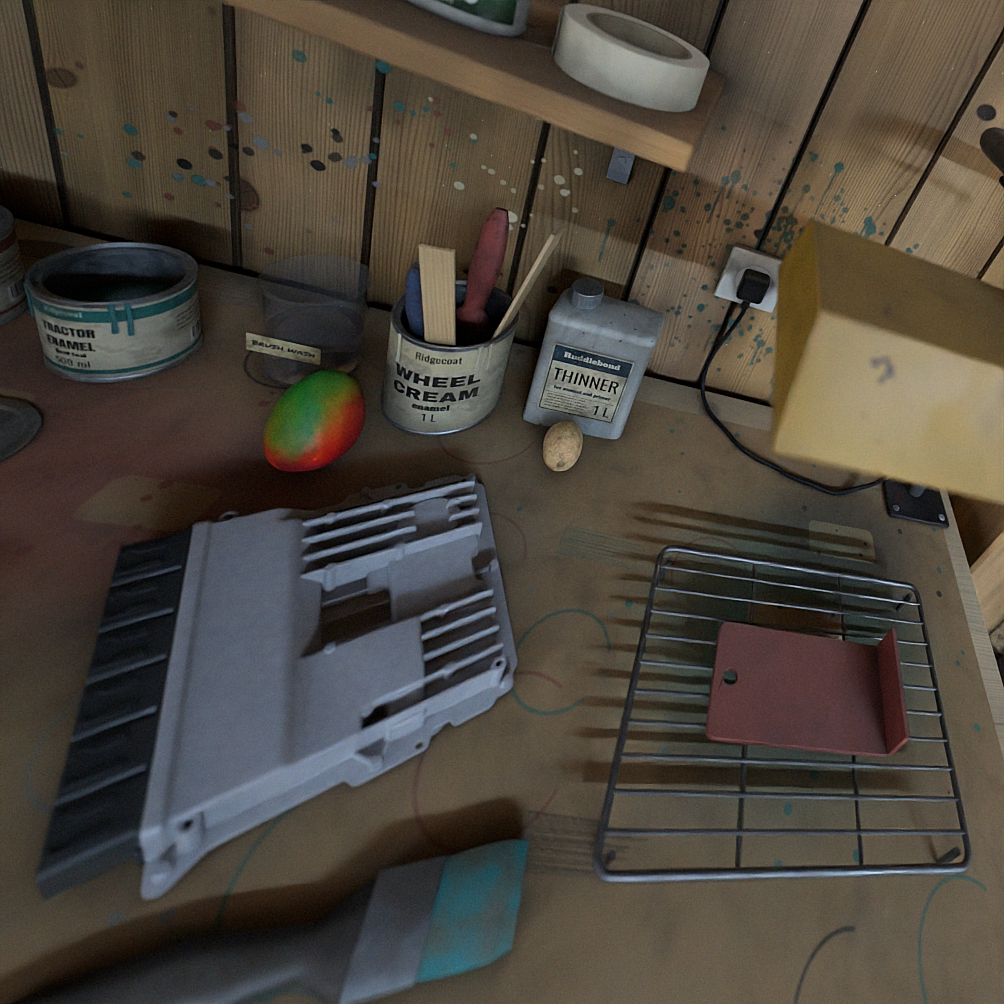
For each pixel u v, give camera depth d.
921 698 0.561
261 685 0.350
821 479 0.741
